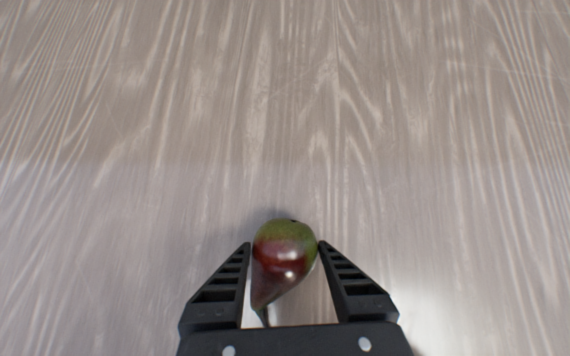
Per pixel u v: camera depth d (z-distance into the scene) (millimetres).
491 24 294
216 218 240
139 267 229
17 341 215
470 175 239
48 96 296
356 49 293
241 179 251
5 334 218
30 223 248
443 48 287
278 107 274
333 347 102
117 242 238
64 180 261
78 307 221
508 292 207
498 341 197
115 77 299
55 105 291
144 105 285
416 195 236
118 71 302
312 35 303
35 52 319
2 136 282
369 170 246
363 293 149
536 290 206
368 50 292
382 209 234
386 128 259
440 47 288
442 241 222
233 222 238
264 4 324
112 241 238
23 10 344
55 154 271
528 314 202
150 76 297
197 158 260
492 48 283
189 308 122
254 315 212
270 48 301
